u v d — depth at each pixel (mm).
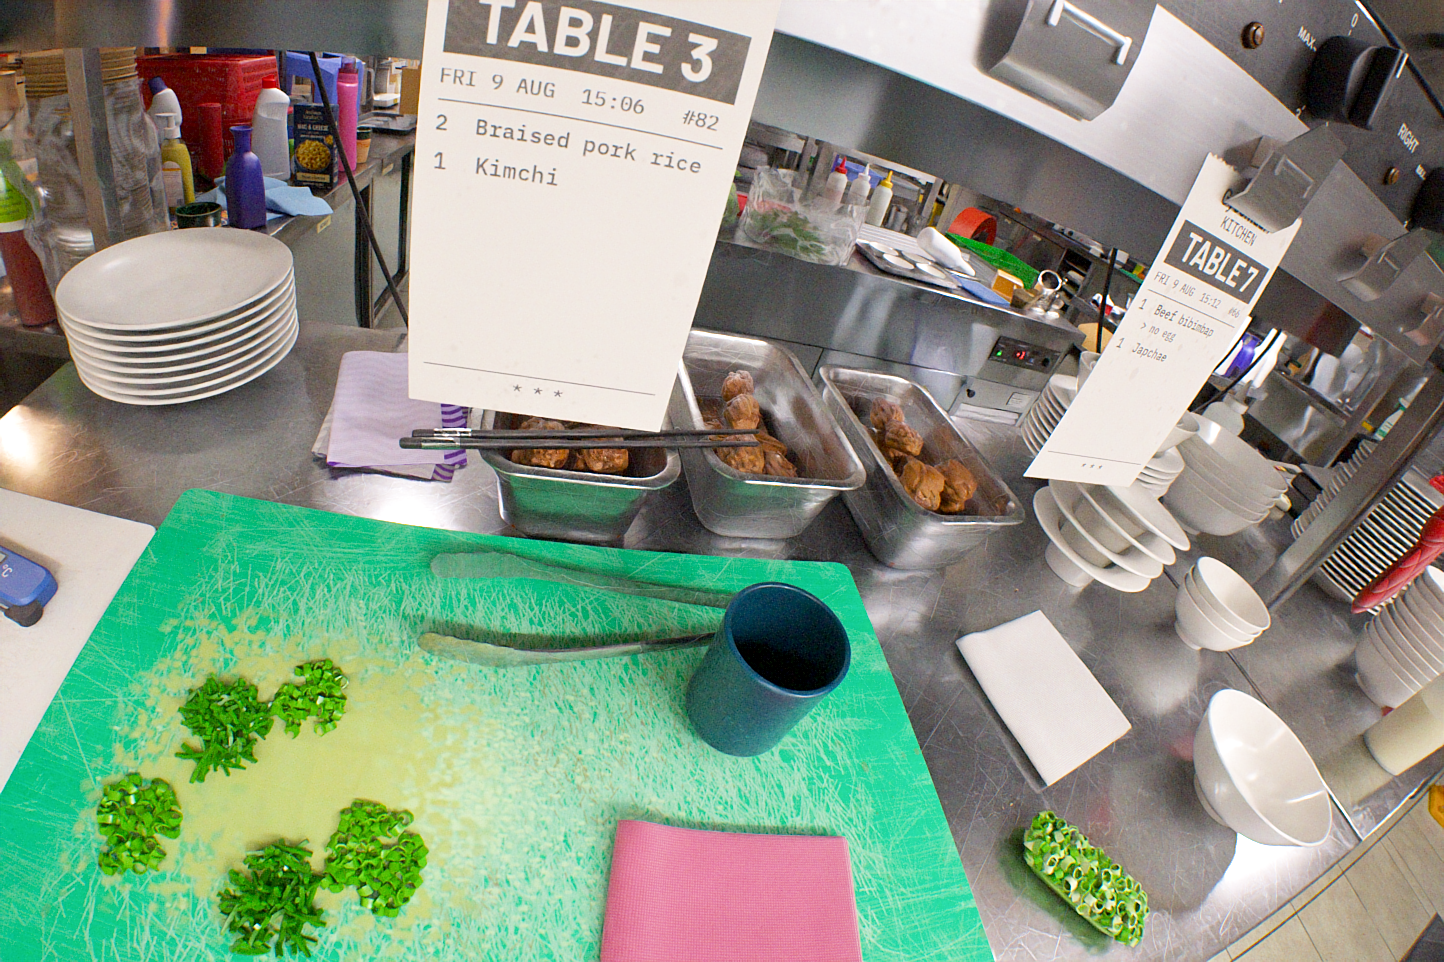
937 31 118
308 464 499
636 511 474
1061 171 254
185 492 410
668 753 331
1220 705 362
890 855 286
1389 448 370
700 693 326
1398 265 141
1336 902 741
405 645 358
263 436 513
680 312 160
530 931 230
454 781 290
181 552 365
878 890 267
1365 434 1879
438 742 308
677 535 527
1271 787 311
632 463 547
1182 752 373
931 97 235
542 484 432
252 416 532
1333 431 1982
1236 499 603
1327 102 152
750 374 696
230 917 193
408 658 351
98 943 162
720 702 306
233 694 287
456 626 380
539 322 160
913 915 254
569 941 229
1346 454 2037
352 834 250
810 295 1482
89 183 507
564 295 156
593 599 425
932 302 1469
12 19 178
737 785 319
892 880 272
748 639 361
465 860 255
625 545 504
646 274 153
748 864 269
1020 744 374
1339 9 137
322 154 1252
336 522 429
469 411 609
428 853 253
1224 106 122
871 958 233
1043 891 277
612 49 121
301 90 2180
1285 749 318
